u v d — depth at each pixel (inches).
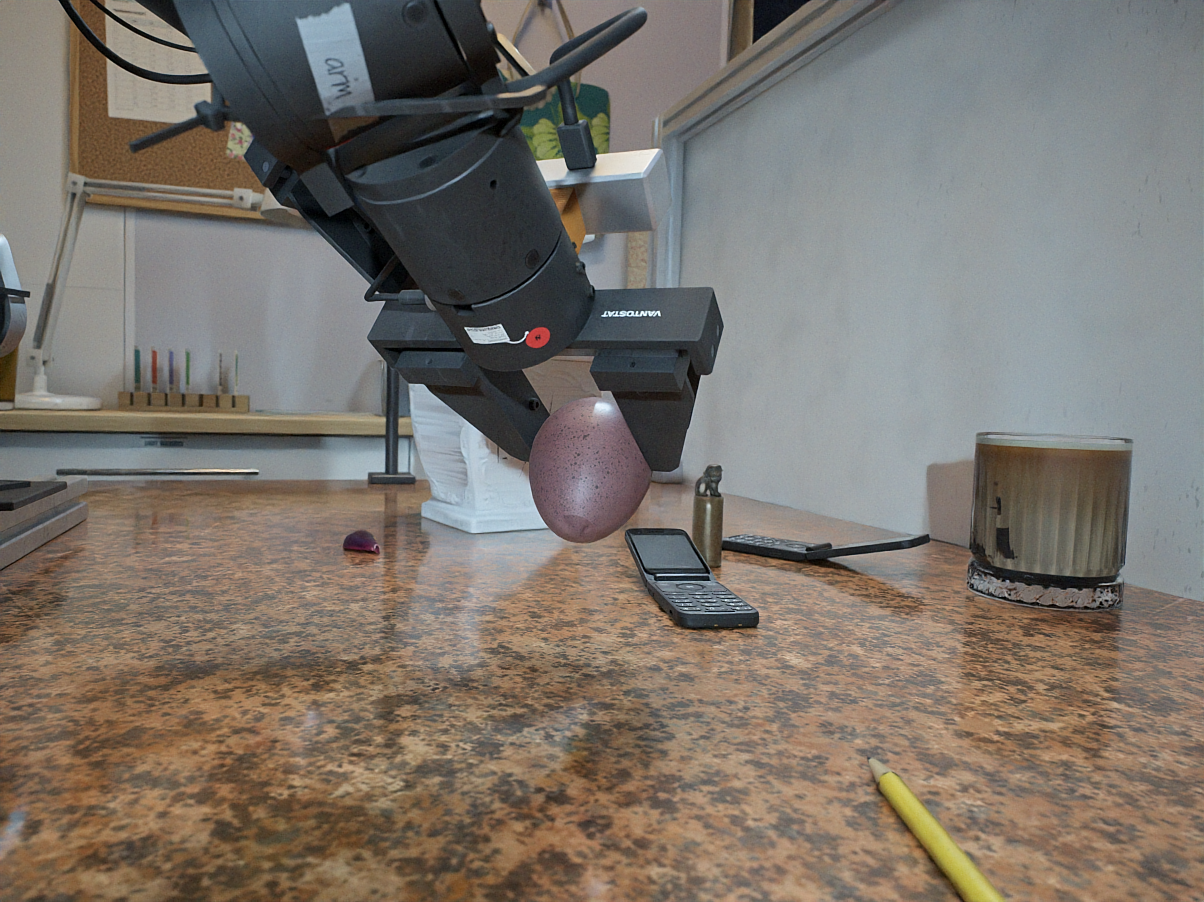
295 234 67.80
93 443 50.68
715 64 80.53
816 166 37.20
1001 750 11.25
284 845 8.33
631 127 77.81
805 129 38.08
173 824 8.65
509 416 14.72
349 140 9.33
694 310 11.62
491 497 28.82
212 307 65.92
